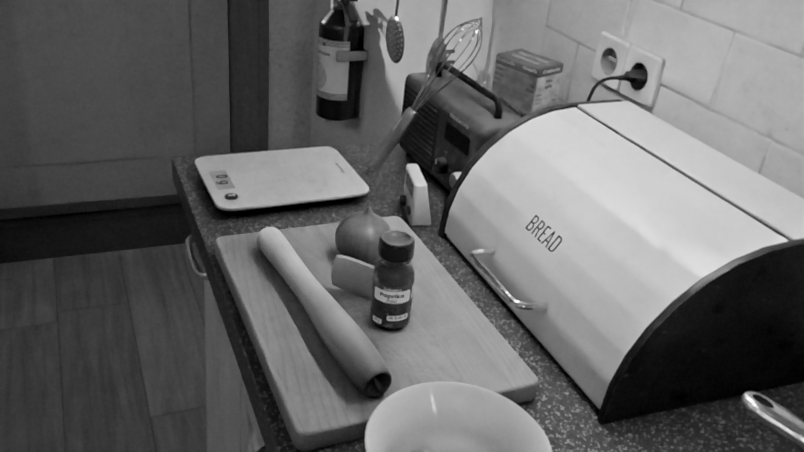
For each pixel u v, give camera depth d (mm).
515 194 961
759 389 846
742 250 760
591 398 806
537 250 897
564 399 810
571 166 937
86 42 2623
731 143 1014
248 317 850
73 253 2664
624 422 789
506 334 898
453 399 713
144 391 2110
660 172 892
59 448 1921
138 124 2808
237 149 2874
